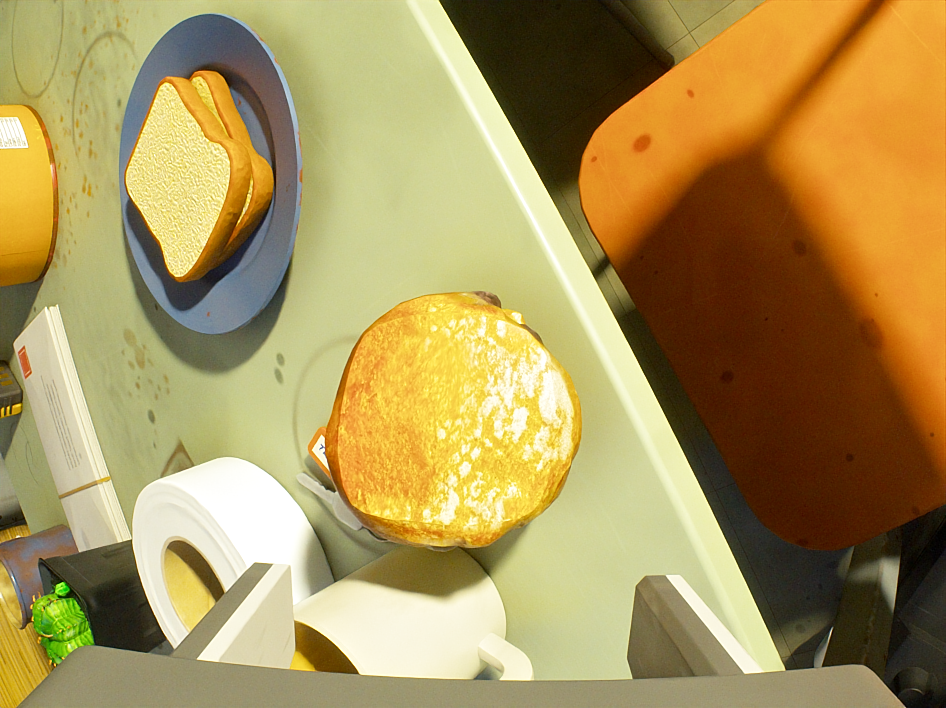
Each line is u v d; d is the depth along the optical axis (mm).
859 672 69
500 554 341
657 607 119
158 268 441
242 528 389
